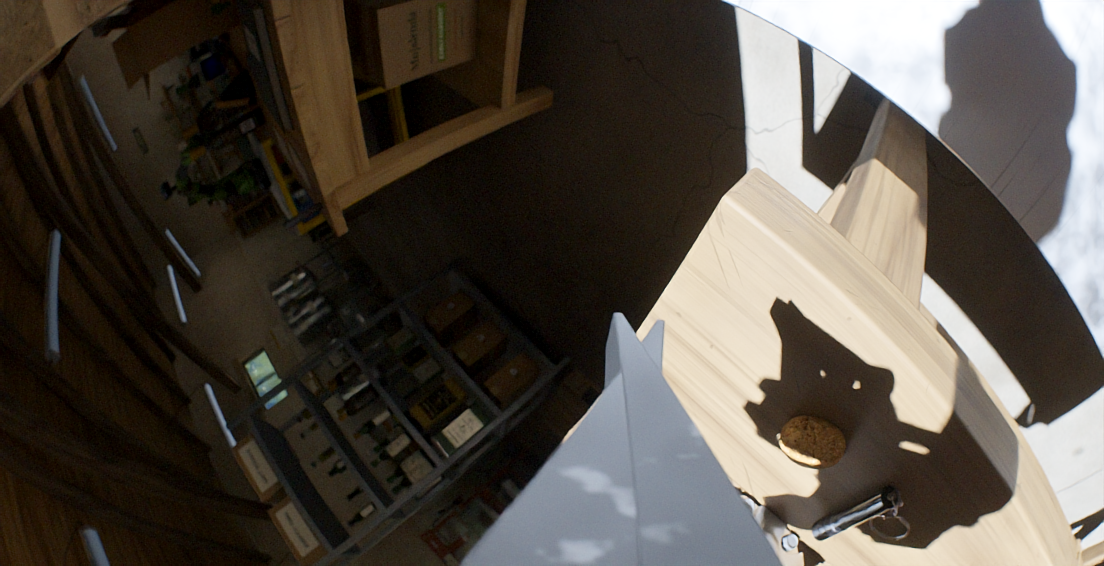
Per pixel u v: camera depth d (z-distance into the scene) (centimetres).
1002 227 49.6
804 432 17.8
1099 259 8.2
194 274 530.3
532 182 163.5
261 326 548.8
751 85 81.0
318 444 472.9
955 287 64.5
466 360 231.9
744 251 16.6
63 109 219.5
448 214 240.5
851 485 18.1
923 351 13.0
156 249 509.5
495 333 244.4
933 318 22.0
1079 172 8.2
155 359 401.8
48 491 72.6
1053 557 6.2
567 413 242.5
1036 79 8.7
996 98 11.5
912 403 13.1
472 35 101.7
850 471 17.7
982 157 13.9
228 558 273.0
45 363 115.0
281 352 533.3
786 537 23.9
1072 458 38.6
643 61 97.6
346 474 459.5
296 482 177.6
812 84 70.2
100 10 15.1
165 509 214.5
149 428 276.4
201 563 213.0
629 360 6.7
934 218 62.8
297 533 156.9
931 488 13.5
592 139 127.4
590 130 125.8
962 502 11.9
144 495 192.4
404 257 367.1
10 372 77.1
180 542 197.2
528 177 163.5
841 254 15.3
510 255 212.0
